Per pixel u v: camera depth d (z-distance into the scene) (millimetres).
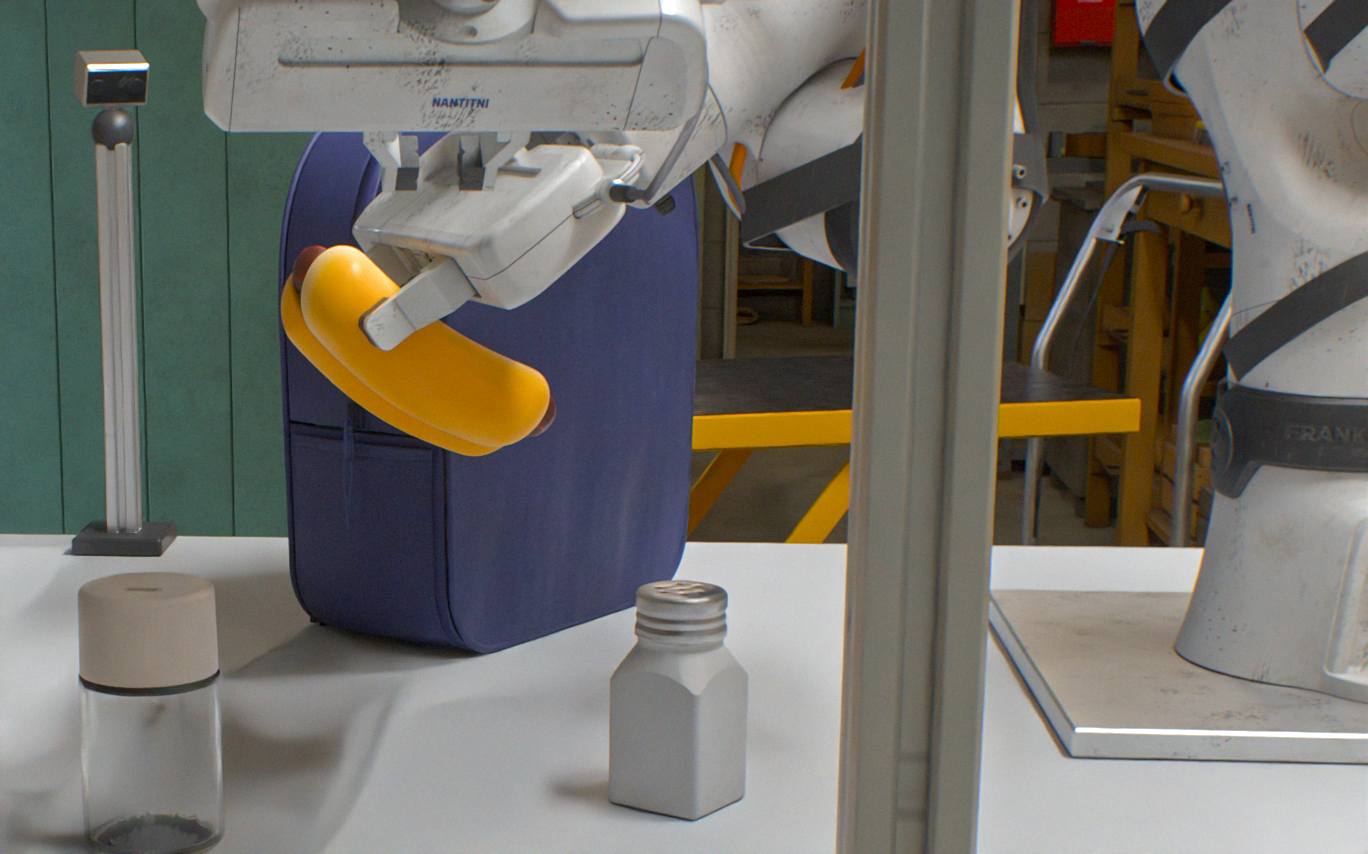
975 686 387
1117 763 1161
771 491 5810
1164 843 1049
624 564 1466
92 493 3802
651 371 1452
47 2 3638
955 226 373
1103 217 3263
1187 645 1285
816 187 1147
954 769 391
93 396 3768
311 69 989
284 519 3795
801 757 1178
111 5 3634
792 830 1073
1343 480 1213
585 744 1204
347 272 1140
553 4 964
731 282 7638
